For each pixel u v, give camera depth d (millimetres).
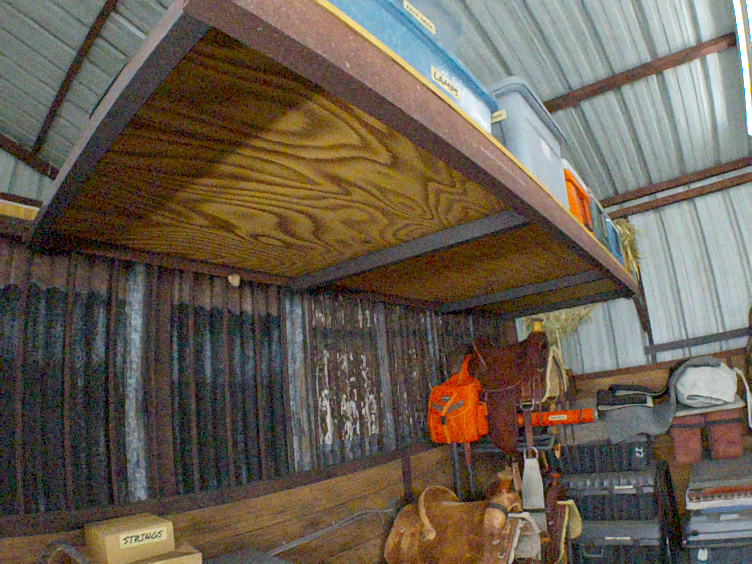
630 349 3283
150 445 1435
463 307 3027
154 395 1462
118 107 646
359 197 1268
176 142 885
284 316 2048
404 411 2684
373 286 2409
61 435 1205
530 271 2385
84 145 733
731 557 1792
